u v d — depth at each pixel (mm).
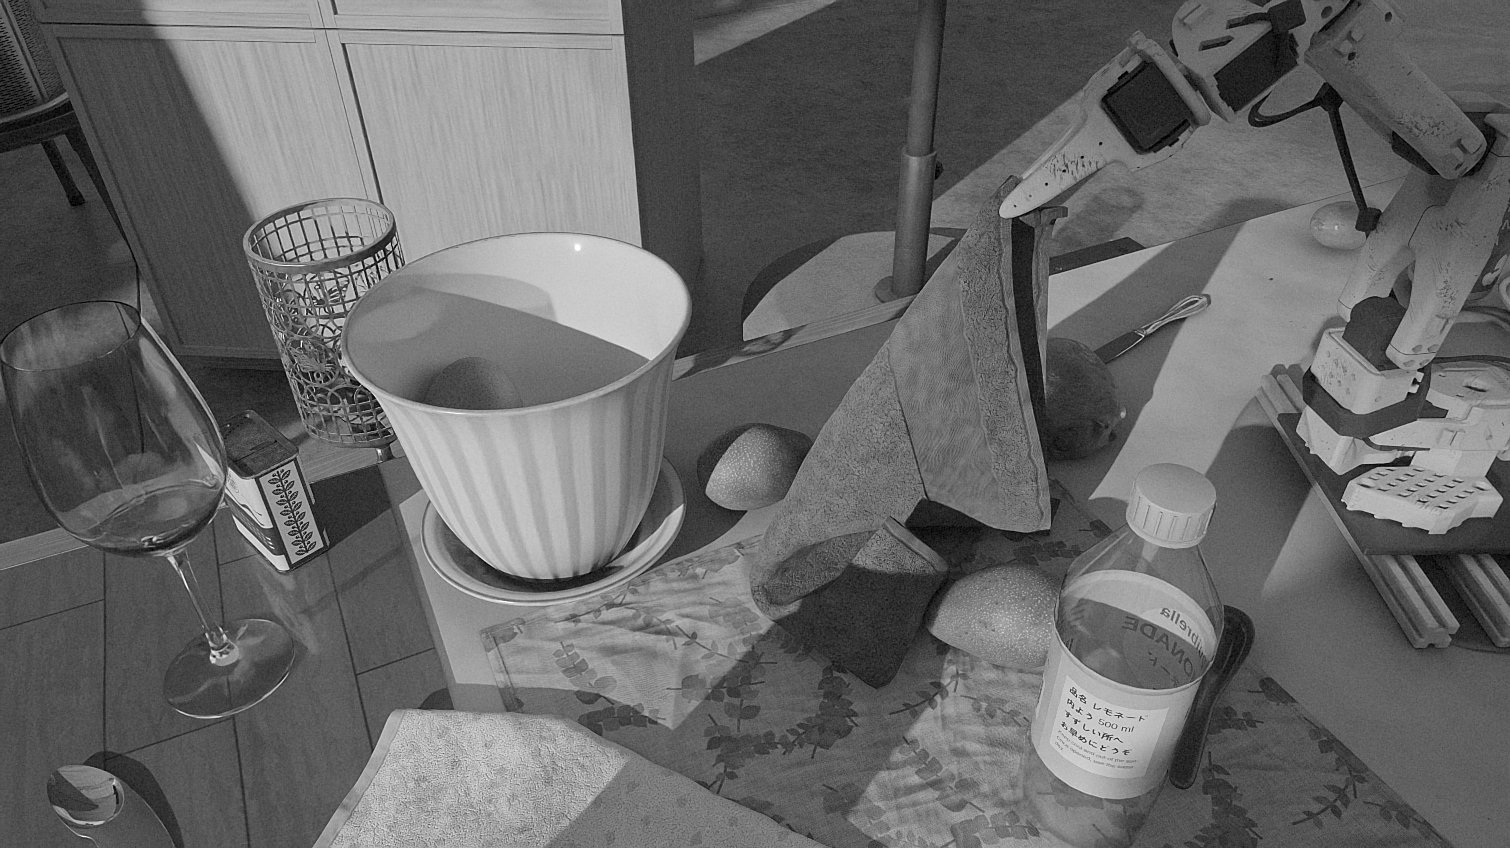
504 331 680
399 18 1564
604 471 579
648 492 635
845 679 603
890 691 596
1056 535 694
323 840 522
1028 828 529
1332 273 959
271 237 1819
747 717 583
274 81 1647
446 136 1678
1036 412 621
